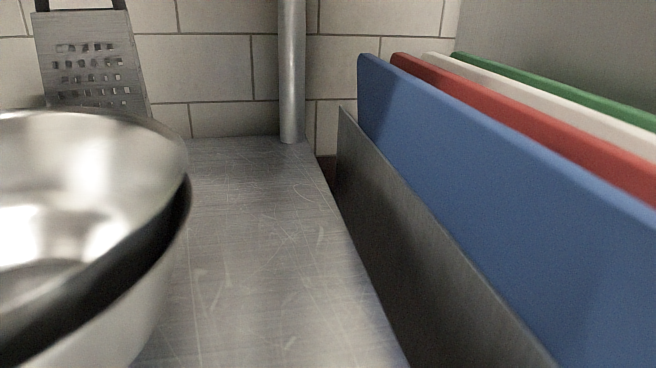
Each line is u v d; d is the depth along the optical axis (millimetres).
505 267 208
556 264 168
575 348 162
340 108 541
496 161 202
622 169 174
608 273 140
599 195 140
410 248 331
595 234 144
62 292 123
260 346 248
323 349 248
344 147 534
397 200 353
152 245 174
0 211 269
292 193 434
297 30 494
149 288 168
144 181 260
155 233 172
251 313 273
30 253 268
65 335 136
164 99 557
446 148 256
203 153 524
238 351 244
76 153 278
